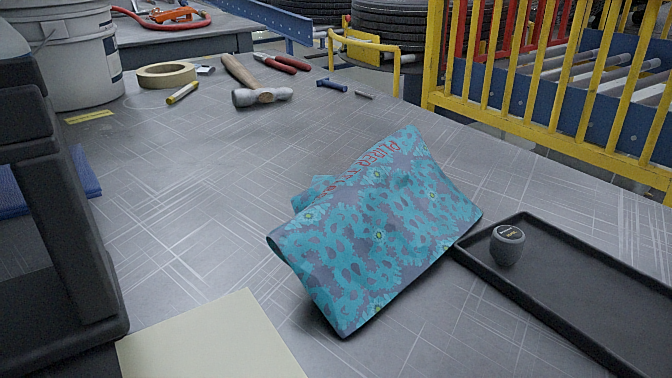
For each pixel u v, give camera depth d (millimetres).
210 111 721
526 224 412
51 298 319
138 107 748
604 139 1574
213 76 907
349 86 820
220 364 288
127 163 558
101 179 522
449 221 394
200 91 819
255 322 319
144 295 348
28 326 295
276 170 530
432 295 339
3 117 221
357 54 2725
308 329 313
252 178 514
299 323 318
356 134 620
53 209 251
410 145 432
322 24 3501
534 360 285
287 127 650
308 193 430
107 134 646
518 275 352
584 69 2205
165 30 1272
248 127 654
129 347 302
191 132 643
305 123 662
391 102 734
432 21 2018
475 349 294
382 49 2403
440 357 289
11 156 229
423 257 354
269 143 601
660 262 365
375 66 2595
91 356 298
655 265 362
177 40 1202
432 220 386
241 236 414
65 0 659
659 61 2276
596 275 349
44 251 402
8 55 556
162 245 405
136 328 318
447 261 374
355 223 345
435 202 403
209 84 857
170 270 374
